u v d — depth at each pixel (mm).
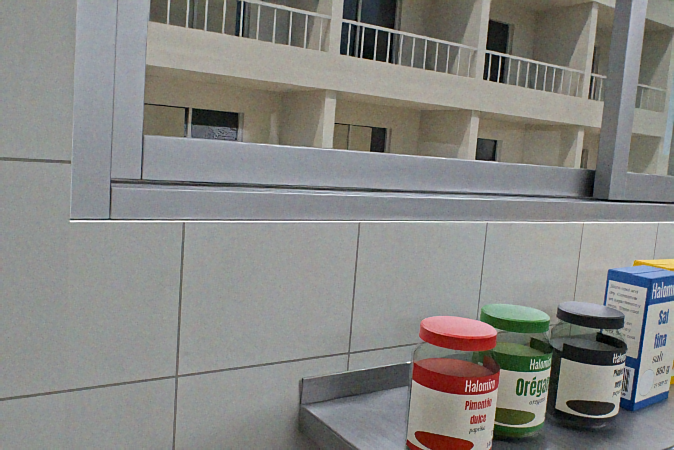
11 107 494
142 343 579
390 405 699
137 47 596
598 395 659
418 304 760
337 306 695
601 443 641
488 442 567
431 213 760
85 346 552
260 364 651
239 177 671
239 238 619
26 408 531
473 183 862
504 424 624
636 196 1010
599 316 661
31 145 506
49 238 523
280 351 662
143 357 582
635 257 1002
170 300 589
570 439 645
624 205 978
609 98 969
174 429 609
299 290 665
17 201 506
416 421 567
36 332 528
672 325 763
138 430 589
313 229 664
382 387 742
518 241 843
